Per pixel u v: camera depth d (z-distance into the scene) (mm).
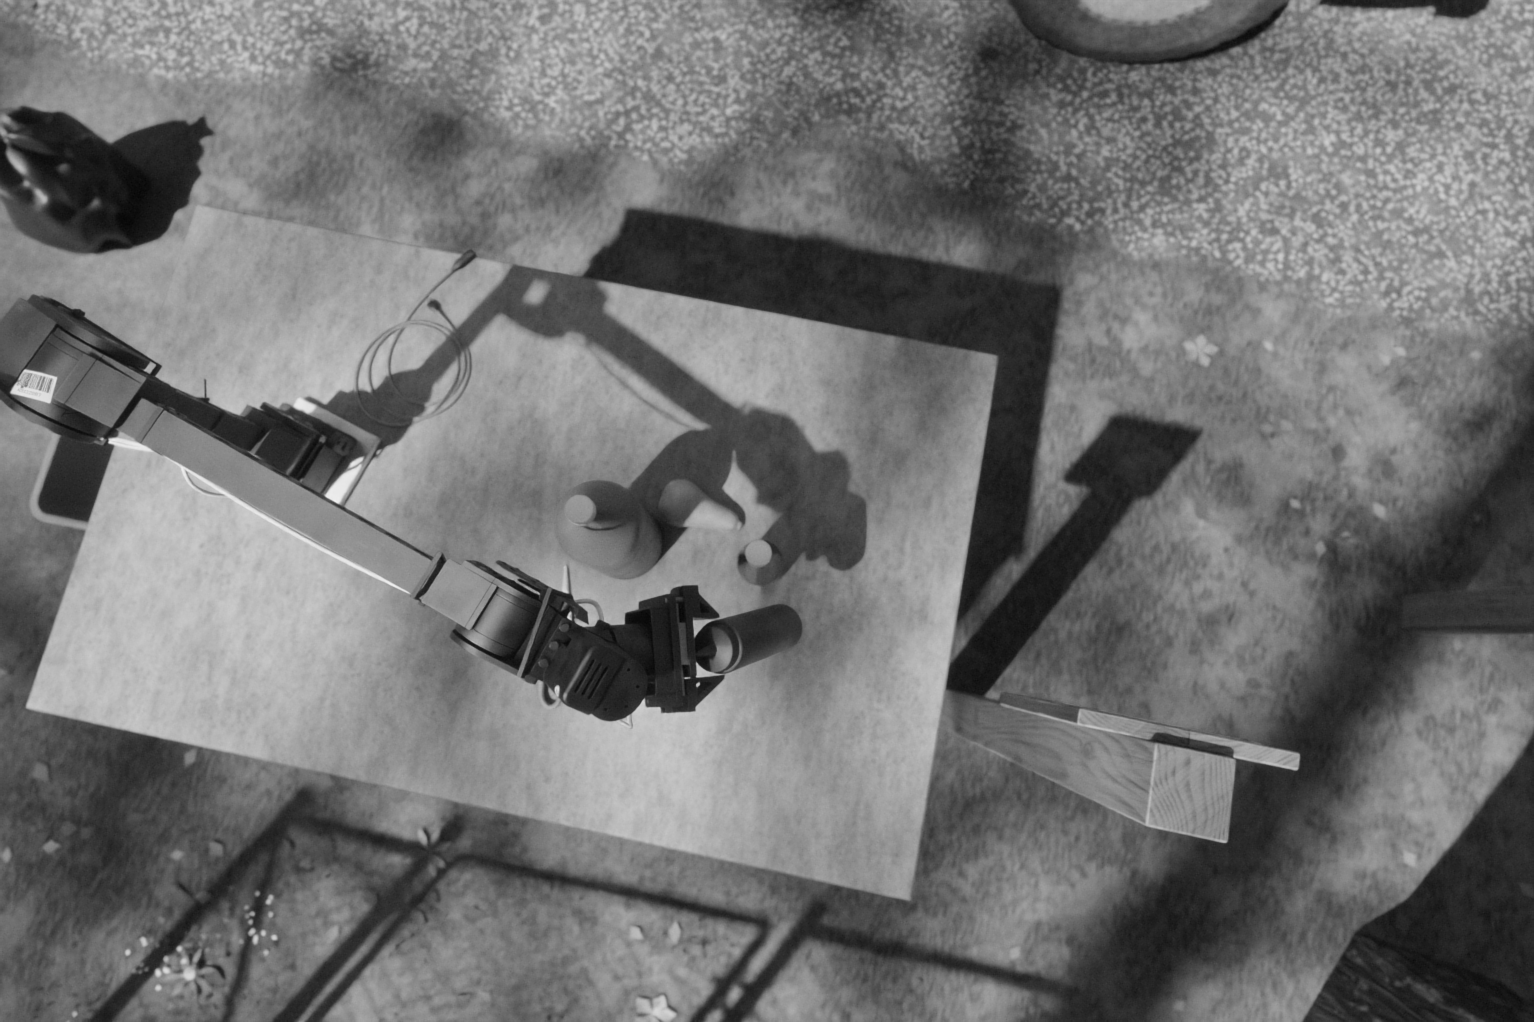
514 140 2476
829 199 2434
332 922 2114
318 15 2553
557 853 2136
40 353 670
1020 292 2380
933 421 1250
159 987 2070
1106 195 2428
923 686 1185
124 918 2120
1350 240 2397
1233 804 2141
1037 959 2083
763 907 2110
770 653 917
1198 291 2376
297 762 1176
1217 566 2244
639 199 2440
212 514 1237
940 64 2505
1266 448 2297
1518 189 2419
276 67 2525
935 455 1242
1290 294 2371
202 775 2177
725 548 1221
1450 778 2146
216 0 2566
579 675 681
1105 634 2216
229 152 2479
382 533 707
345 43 2536
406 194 2450
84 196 2225
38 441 2334
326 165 2468
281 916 2117
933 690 1184
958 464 1239
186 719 1187
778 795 1162
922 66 2504
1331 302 2366
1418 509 2264
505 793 1166
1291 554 2247
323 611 1211
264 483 697
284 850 2140
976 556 2254
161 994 2089
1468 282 2372
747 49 2520
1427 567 2238
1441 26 2510
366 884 2128
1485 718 2170
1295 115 2465
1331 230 2403
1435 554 2243
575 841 2141
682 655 799
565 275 1295
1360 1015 1953
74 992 2092
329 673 1196
